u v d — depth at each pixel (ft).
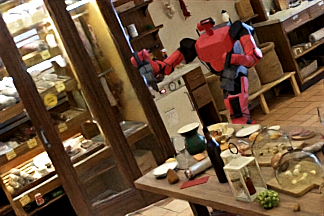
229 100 13.723
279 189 8.402
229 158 8.951
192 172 10.322
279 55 21.811
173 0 20.613
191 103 18.589
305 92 21.456
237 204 8.610
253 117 21.135
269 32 21.682
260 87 20.877
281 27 21.025
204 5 21.250
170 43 20.546
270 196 8.003
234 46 13.361
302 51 21.703
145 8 19.682
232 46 13.161
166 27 20.470
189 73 18.679
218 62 13.394
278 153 9.109
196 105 18.852
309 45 22.031
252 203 8.435
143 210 16.880
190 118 18.752
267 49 20.914
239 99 13.525
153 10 20.220
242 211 8.461
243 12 21.525
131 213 17.038
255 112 21.626
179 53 13.583
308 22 23.648
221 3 21.618
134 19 19.779
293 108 20.230
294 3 22.971
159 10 20.336
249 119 13.575
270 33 21.661
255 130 11.474
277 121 19.594
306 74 21.969
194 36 21.035
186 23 20.872
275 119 19.900
